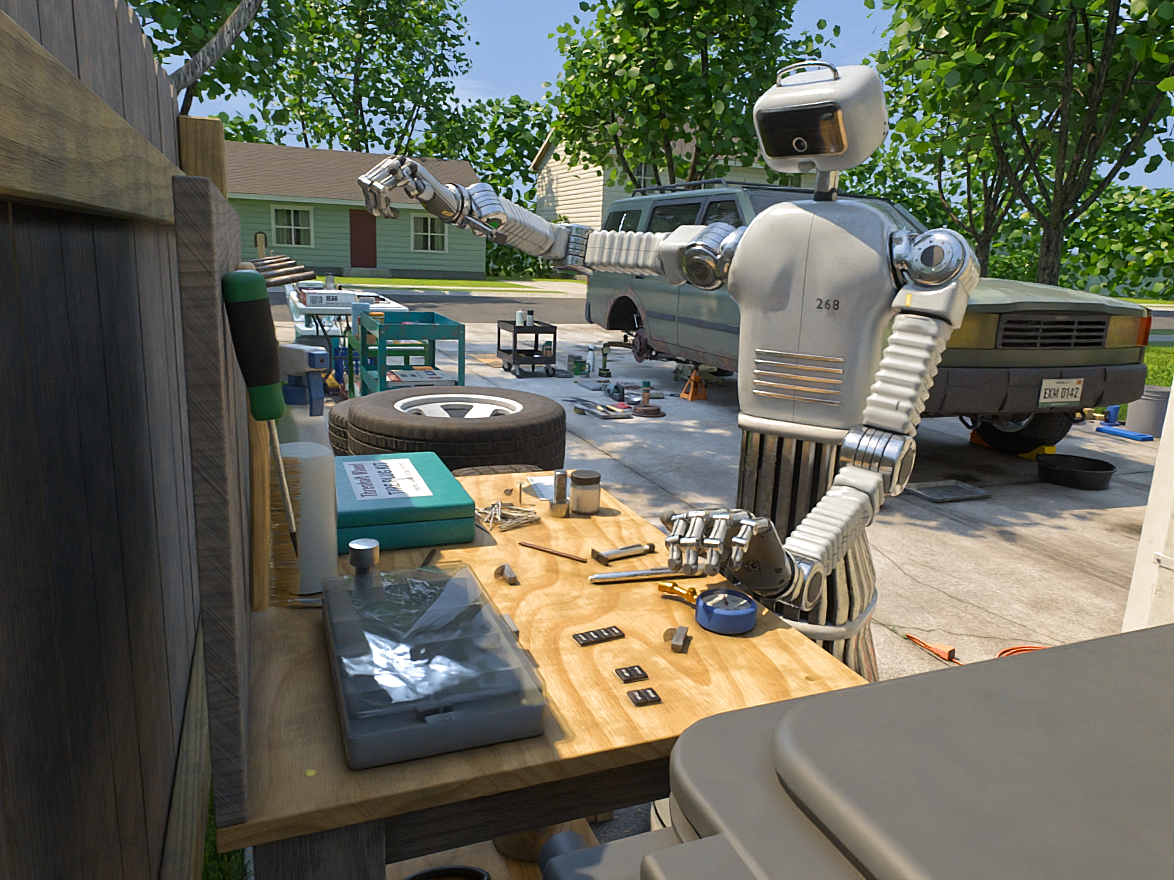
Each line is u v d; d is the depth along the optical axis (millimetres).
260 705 648
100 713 734
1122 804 390
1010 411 4189
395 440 2294
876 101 1189
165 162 1079
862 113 1173
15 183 400
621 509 1186
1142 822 377
